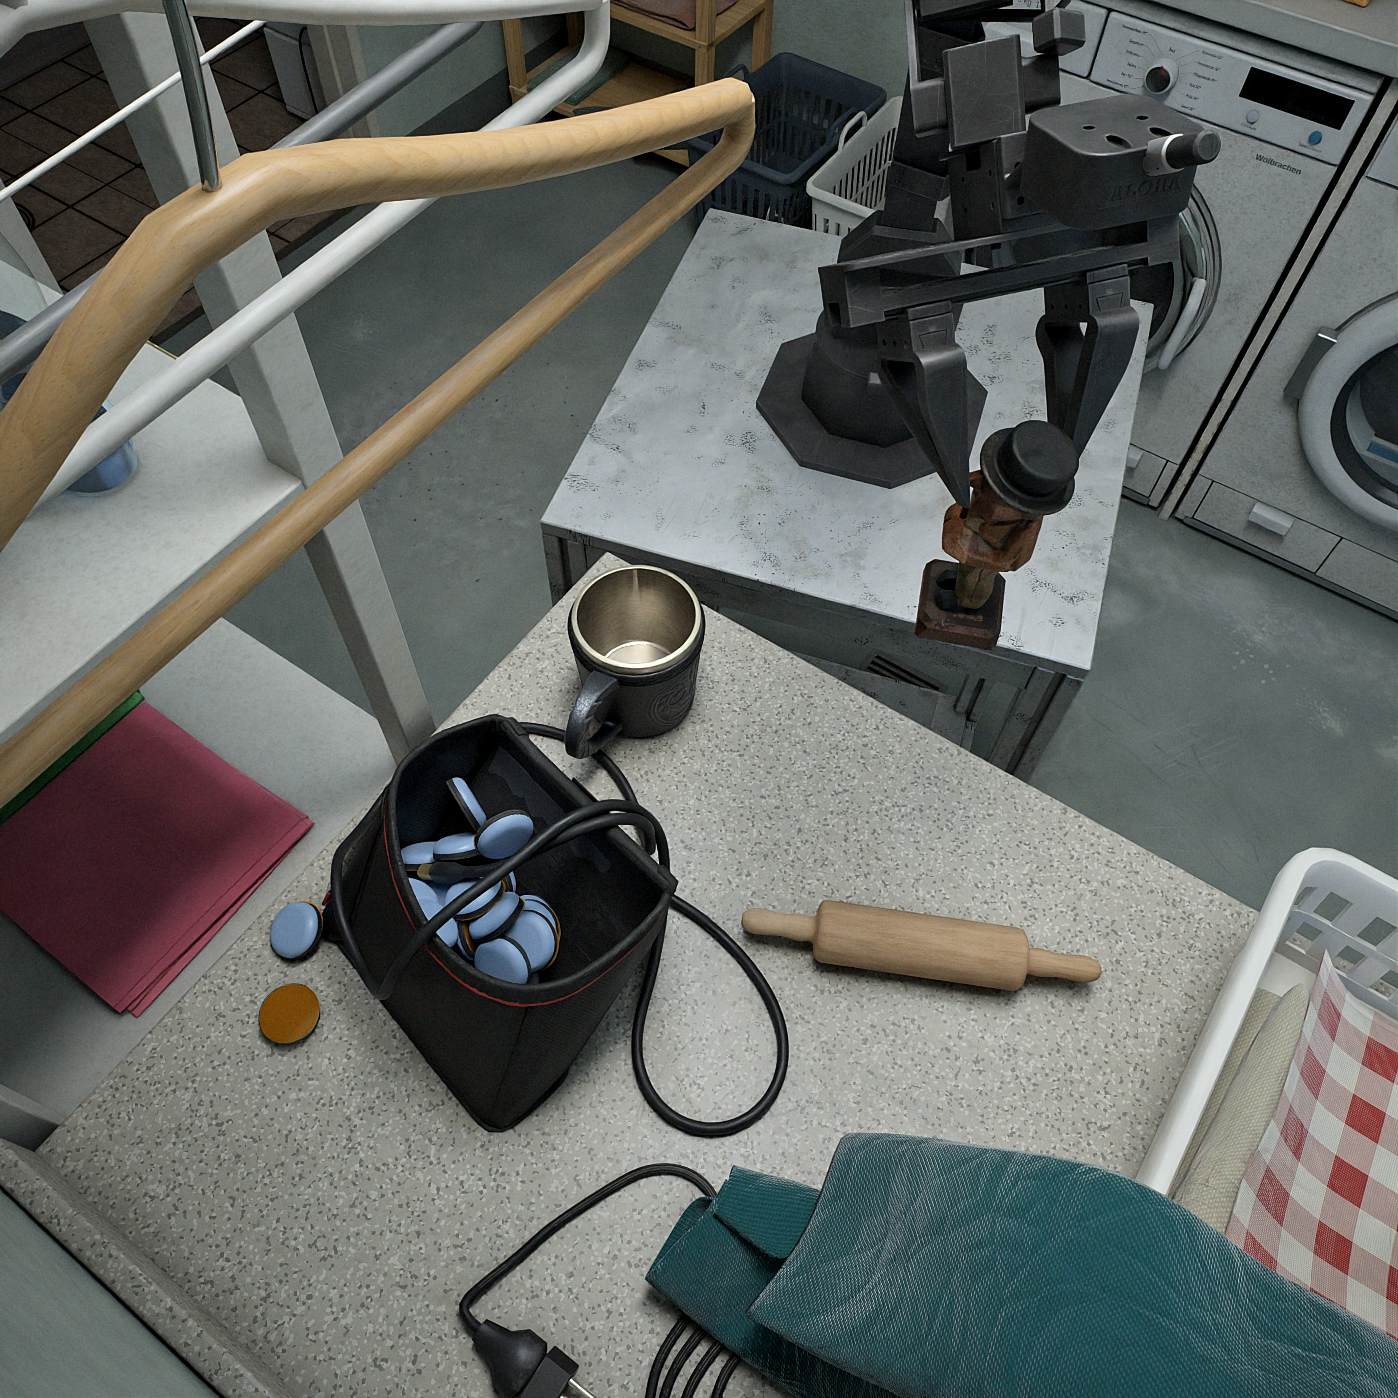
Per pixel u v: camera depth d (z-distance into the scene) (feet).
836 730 2.853
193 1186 2.253
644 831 2.298
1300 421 6.062
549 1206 2.243
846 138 8.059
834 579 3.118
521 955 2.254
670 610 2.770
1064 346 1.682
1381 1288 2.097
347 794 3.028
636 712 2.702
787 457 3.367
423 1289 2.161
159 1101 2.340
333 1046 2.407
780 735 2.843
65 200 8.823
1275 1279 1.694
